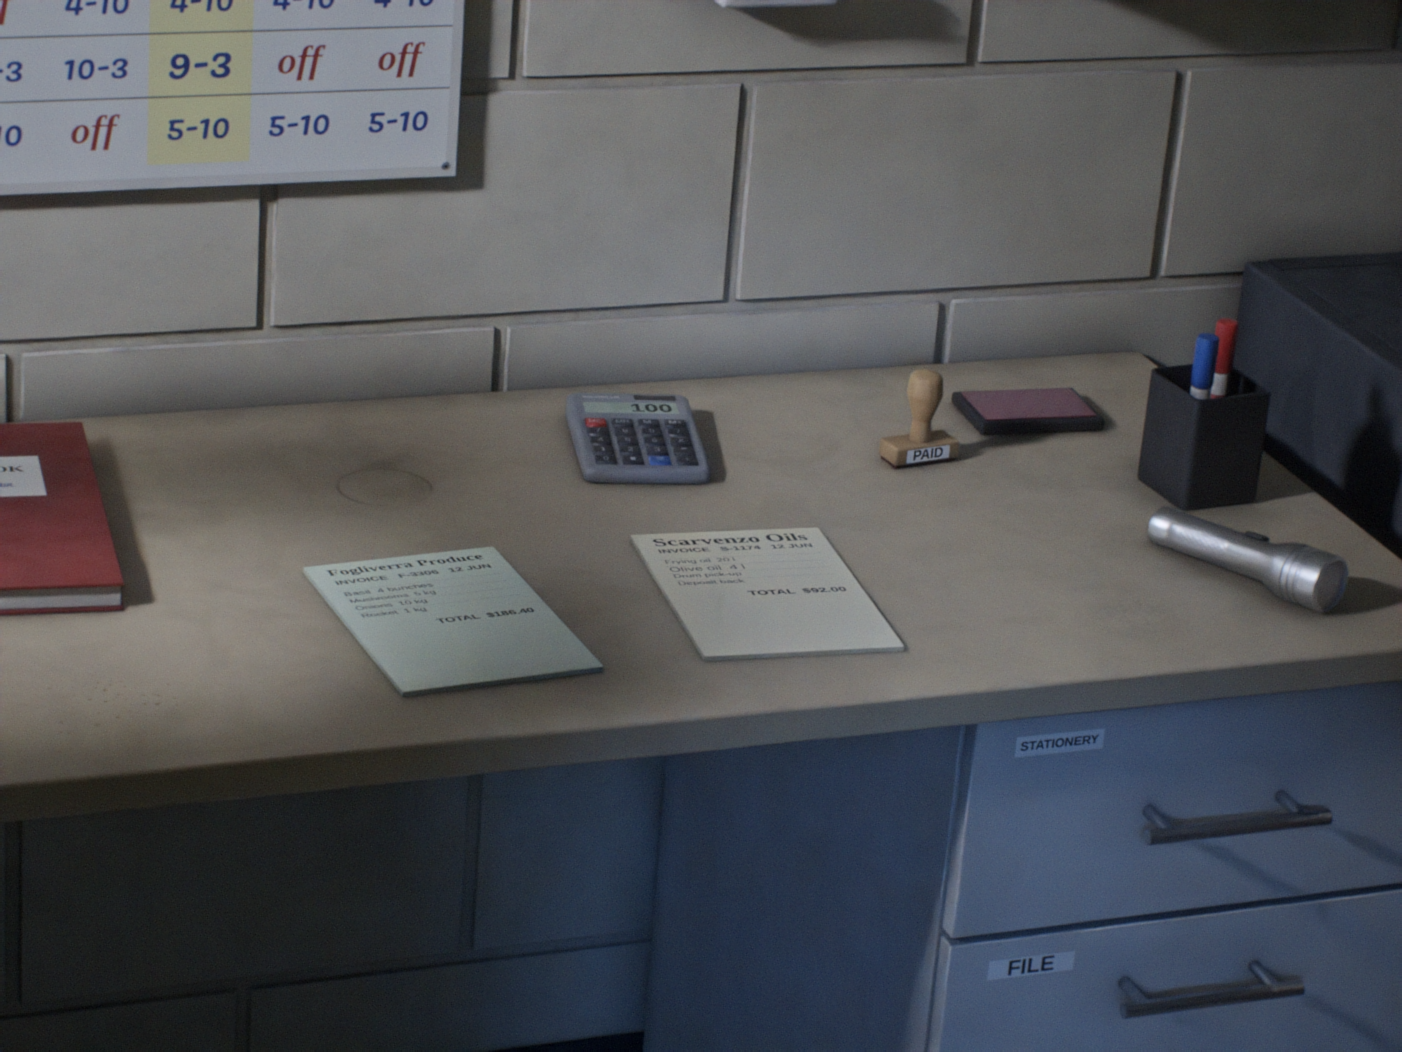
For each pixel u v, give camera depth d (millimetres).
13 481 2717
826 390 3077
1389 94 3213
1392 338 3064
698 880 3155
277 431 2903
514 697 2500
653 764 3225
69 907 3077
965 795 2623
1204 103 3151
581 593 2664
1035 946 2695
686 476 2862
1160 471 2911
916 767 2697
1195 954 2751
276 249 2905
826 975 2893
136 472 2807
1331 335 3088
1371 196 3250
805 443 2964
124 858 3076
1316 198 3230
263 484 2804
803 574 2715
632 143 2977
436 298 2971
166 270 2880
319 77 2845
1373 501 3044
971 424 3030
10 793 2334
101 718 2425
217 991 3164
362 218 2920
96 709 2436
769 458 2929
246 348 2930
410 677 2506
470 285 2977
